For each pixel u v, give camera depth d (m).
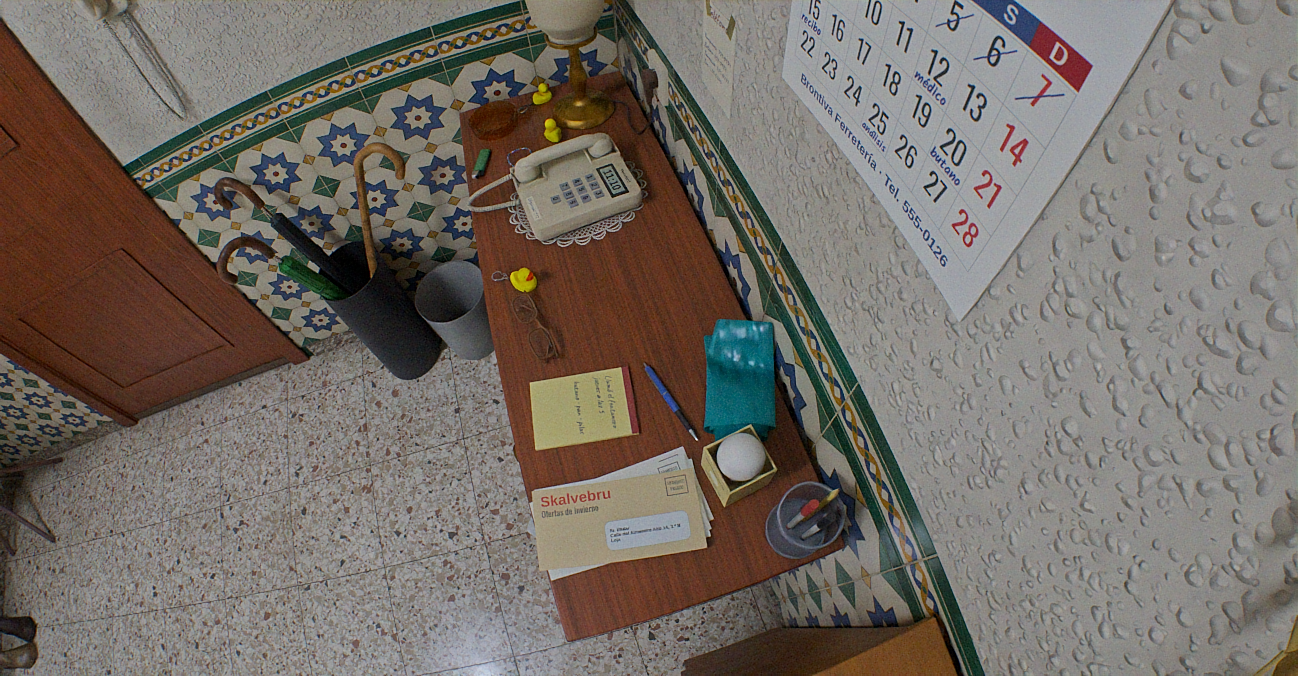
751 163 0.664
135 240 1.058
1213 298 0.159
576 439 0.760
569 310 0.869
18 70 0.565
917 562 0.511
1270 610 0.134
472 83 1.141
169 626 1.265
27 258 0.896
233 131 0.972
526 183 0.947
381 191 1.306
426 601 1.358
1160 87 0.154
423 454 1.572
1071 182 0.225
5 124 0.631
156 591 1.320
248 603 1.329
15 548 1.339
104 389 1.427
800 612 1.063
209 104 0.889
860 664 0.449
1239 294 0.145
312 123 1.056
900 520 0.532
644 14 0.887
